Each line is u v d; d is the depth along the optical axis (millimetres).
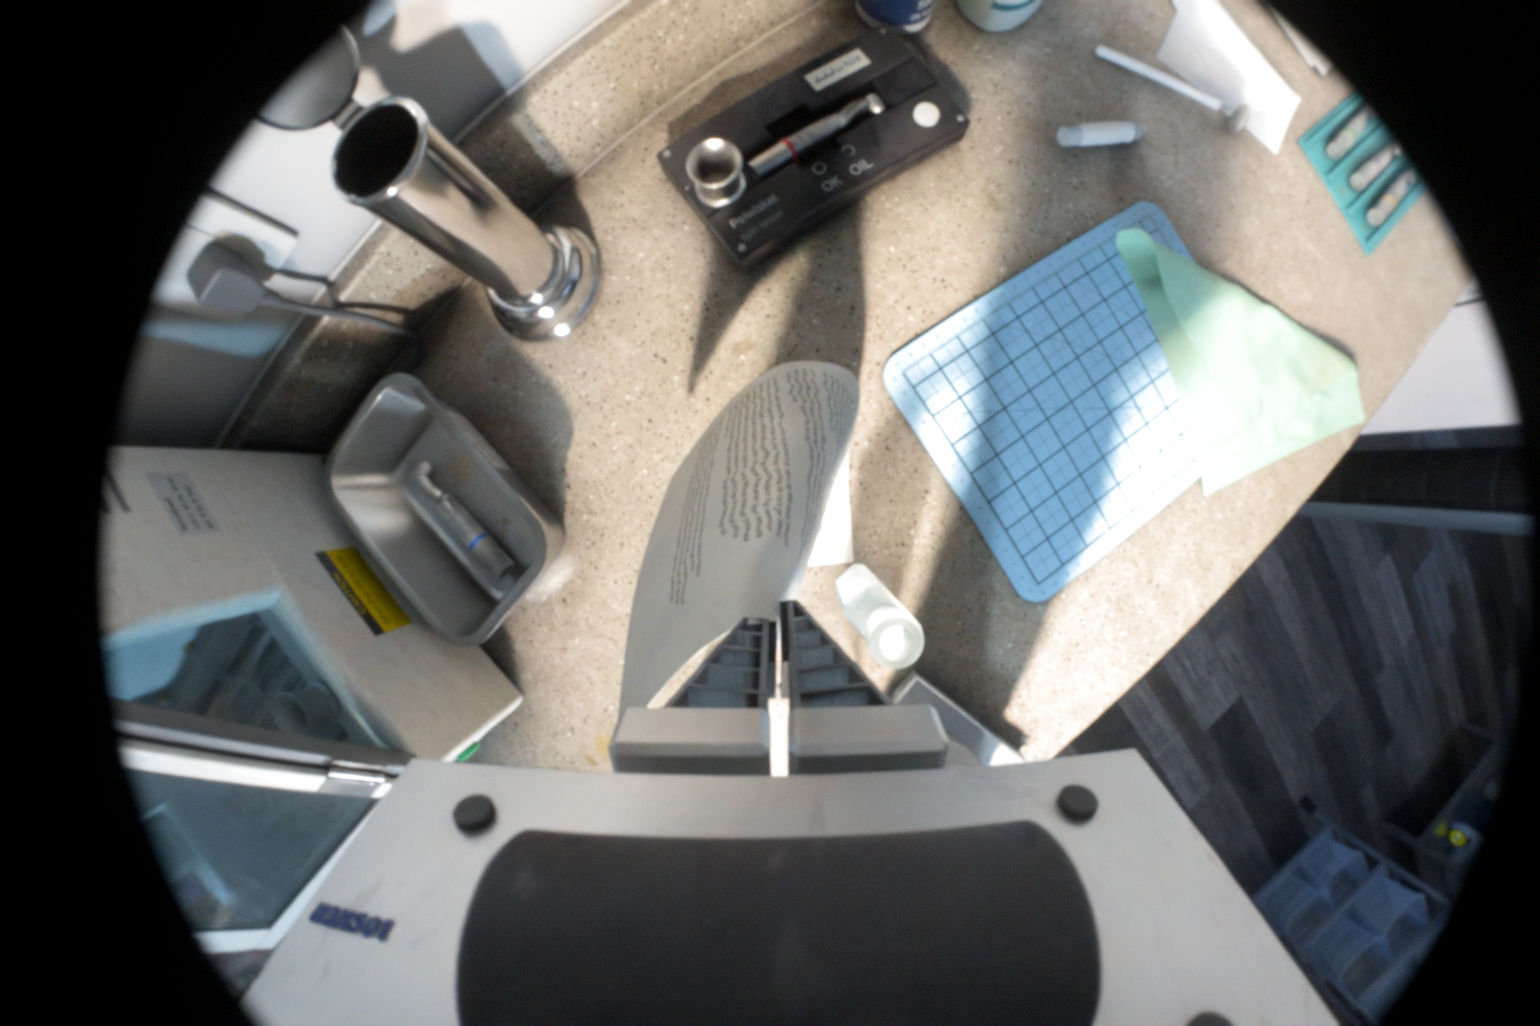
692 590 167
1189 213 361
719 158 304
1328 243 366
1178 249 362
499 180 292
